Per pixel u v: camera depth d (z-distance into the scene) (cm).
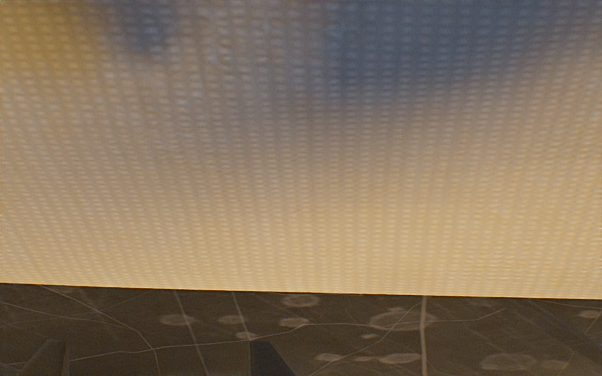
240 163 15.6
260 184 16.2
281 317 24.2
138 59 13.6
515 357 26.0
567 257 17.9
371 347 25.5
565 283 18.8
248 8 12.7
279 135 14.9
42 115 14.6
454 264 18.3
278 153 15.3
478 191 16.3
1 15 13.0
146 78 13.8
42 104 14.4
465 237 17.5
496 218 17.0
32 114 14.6
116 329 24.9
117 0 12.7
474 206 16.7
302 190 16.4
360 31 12.9
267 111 14.3
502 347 25.5
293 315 24.1
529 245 17.6
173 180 16.1
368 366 26.5
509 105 14.2
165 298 23.5
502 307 23.7
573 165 15.6
